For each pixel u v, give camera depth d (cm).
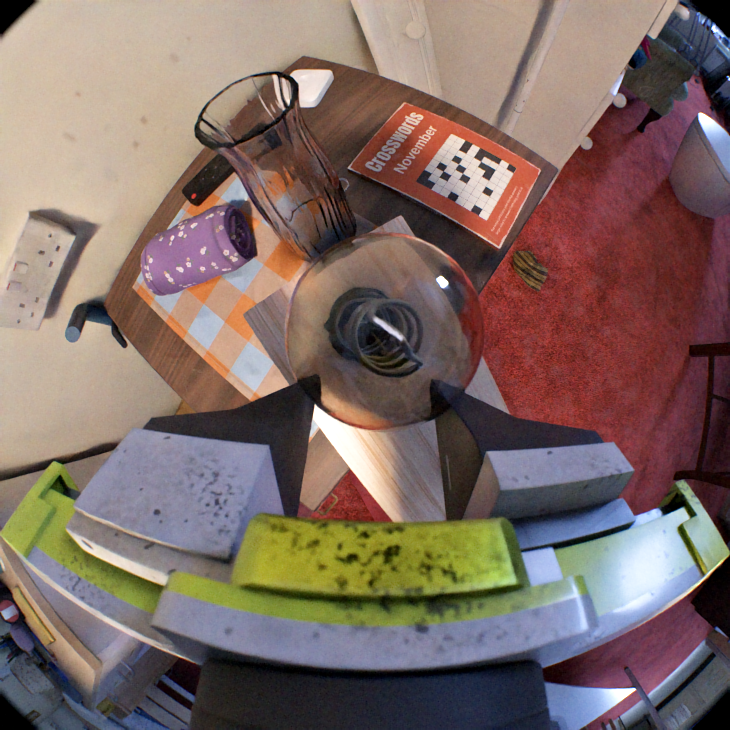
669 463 82.6
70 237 25.5
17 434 30.7
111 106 19.9
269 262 34.3
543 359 90.3
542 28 29.3
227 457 5.9
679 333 82.4
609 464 5.6
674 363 82.9
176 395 79.8
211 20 19.6
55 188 20.8
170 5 13.2
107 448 60.3
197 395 35.5
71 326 29.1
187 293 35.6
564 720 57.5
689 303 81.3
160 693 71.7
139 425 69.7
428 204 31.6
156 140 30.0
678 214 80.7
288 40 31.6
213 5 17.3
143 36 14.8
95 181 25.9
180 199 36.2
